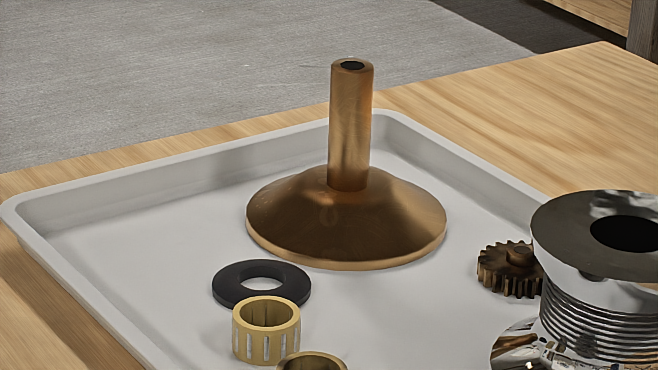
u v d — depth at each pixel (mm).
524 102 1322
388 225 1047
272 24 4105
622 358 834
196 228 1077
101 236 1061
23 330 951
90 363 919
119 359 924
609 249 832
